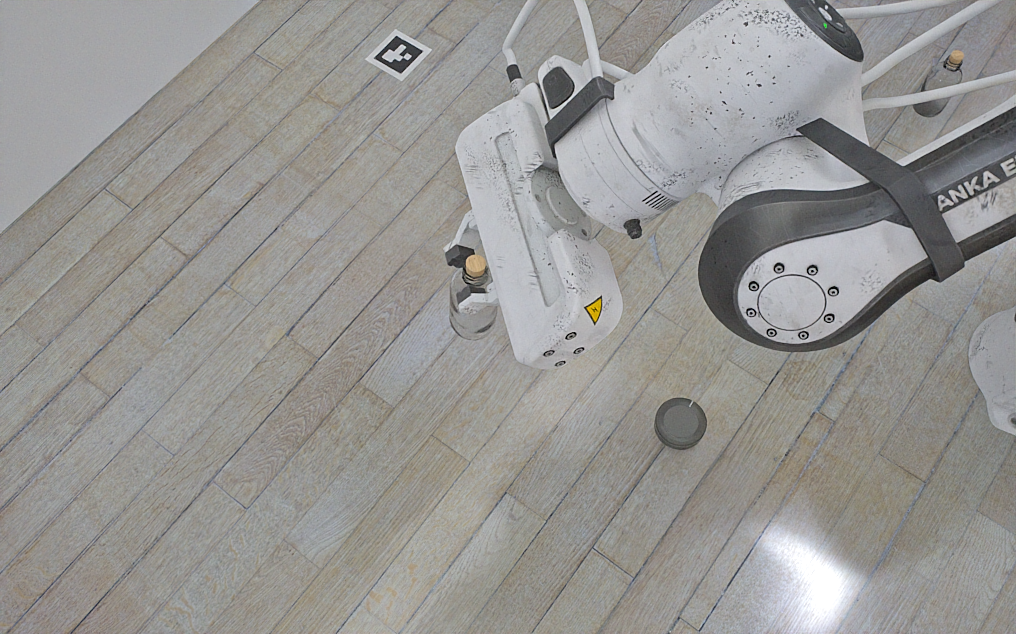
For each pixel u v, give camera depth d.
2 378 1.091
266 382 1.075
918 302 1.085
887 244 0.466
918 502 0.985
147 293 1.132
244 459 1.036
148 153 1.222
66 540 1.005
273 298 1.122
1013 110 0.437
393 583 0.971
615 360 1.069
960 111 1.198
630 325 1.087
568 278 0.590
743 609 0.946
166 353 1.096
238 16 1.312
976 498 0.985
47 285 1.143
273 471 1.029
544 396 1.054
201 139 1.228
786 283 0.479
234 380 1.078
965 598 0.942
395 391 1.064
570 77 0.605
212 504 1.016
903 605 0.942
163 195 1.193
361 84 1.257
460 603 0.960
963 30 1.255
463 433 1.039
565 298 0.592
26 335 1.114
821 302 0.481
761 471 1.007
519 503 1.002
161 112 1.251
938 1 0.510
